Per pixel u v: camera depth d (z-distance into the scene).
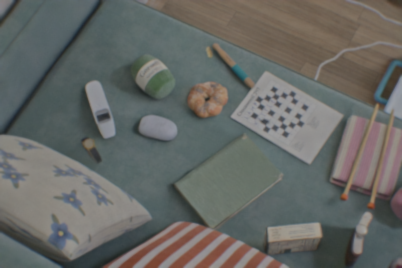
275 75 1.691
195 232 1.359
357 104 1.654
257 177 1.550
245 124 1.627
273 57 2.214
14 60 1.582
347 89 2.159
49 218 1.192
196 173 1.555
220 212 1.517
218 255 1.278
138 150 1.611
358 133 1.586
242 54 1.720
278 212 1.537
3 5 1.607
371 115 1.638
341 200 1.546
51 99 1.678
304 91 1.670
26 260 1.012
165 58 1.718
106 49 1.735
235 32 2.258
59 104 1.671
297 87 1.675
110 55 1.727
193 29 1.759
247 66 1.703
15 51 1.570
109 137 1.628
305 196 1.552
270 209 1.541
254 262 1.304
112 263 1.176
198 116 1.645
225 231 1.522
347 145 1.574
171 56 1.720
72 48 1.744
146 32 1.754
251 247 1.398
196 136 1.623
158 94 1.622
